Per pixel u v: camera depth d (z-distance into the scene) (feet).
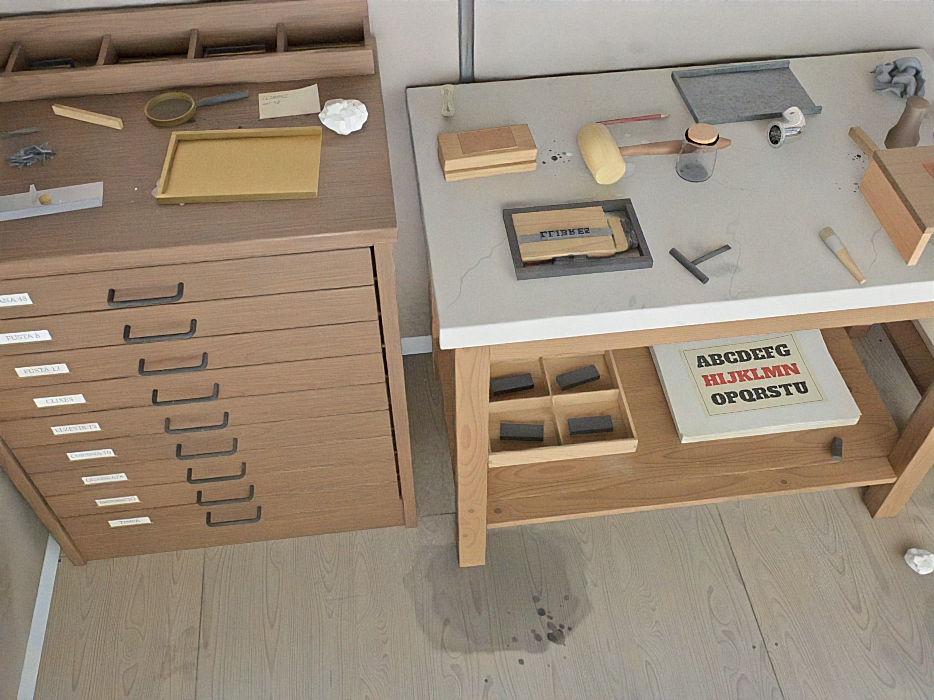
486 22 5.807
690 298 4.760
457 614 6.604
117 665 6.379
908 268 4.891
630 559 6.877
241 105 5.239
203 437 5.850
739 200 5.262
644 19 5.929
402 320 7.855
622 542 6.970
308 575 6.812
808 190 5.315
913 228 4.808
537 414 7.011
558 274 4.855
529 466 6.724
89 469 5.962
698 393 7.015
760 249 4.996
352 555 6.916
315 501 6.600
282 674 6.329
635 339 5.068
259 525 6.809
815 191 5.309
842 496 7.216
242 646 6.462
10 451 5.745
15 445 5.674
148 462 5.984
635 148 5.401
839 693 6.213
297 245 4.558
